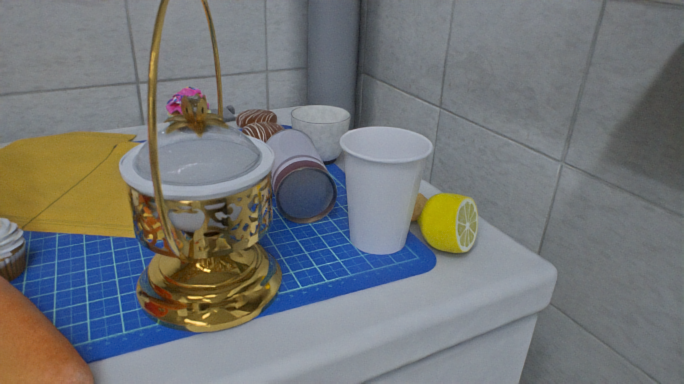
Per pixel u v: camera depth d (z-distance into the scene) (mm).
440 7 791
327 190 554
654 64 520
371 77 1010
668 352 566
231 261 429
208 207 368
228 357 385
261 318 426
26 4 784
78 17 824
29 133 863
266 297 433
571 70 608
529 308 510
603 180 599
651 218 555
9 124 843
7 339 341
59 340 350
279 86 1045
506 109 711
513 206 734
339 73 972
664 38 507
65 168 663
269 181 405
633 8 528
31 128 861
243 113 841
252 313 418
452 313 452
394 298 455
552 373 728
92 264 481
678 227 530
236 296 413
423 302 452
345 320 427
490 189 770
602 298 630
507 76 698
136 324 410
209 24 438
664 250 548
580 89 603
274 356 388
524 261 515
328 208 564
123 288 450
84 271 471
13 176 637
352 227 515
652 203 552
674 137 517
